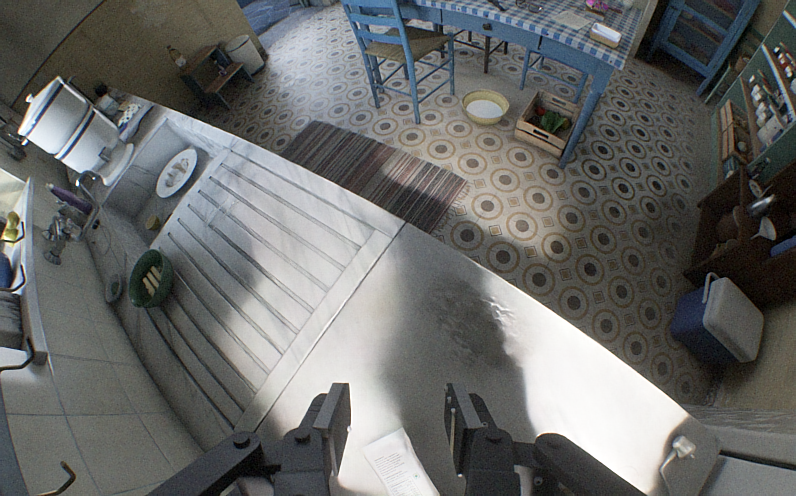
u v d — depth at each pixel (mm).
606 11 720
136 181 839
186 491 53
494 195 1430
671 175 1286
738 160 981
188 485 55
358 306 490
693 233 1184
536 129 1341
